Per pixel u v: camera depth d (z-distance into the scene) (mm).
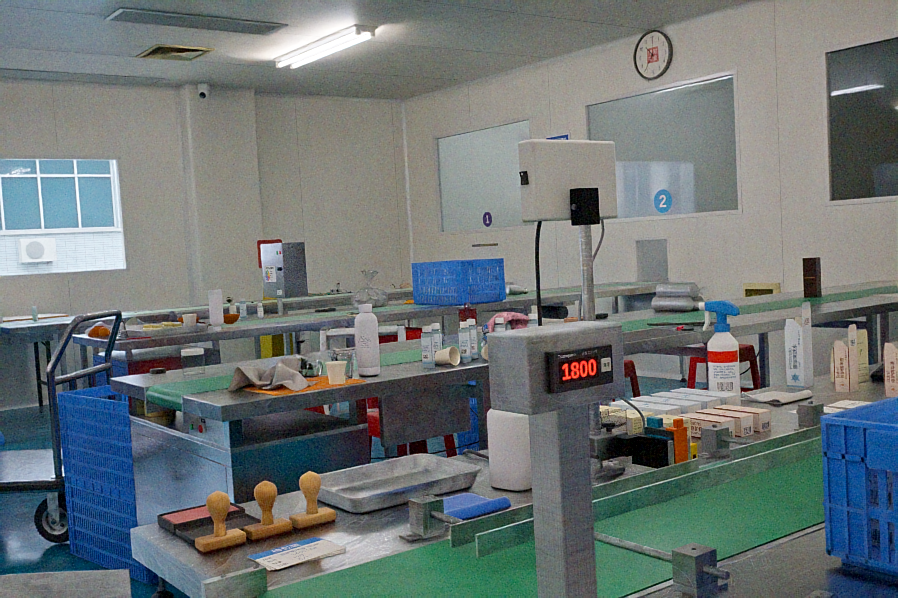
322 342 4816
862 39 6136
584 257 1560
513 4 6438
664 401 1965
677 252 7477
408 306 6295
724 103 9782
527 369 821
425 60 8199
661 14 6995
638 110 9032
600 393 873
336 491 1444
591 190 1551
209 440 2740
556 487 863
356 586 1113
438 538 1283
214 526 1294
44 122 8172
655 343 3550
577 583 872
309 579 1146
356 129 9989
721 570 1007
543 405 832
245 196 9059
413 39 7343
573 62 8220
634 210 9019
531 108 8693
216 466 2701
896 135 7663
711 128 9666
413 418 3194
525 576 1114
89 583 1140
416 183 10249
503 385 848
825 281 6482
